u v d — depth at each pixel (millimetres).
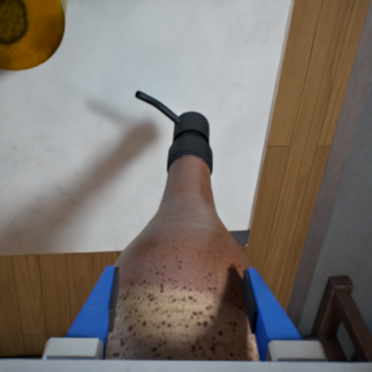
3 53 381
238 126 506
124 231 560
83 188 521
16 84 450
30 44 380
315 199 1564
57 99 463
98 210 539
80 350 189
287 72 1311
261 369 177
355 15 1251
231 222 574
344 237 1672
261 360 216
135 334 236
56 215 535
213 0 433
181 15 436
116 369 174
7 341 1725
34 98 460
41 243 553
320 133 1431
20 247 552
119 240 566
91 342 193
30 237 546
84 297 1660
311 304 1838
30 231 542
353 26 1266
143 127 491
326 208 1587
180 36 446
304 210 1582
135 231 562
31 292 1615
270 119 507
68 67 448
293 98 1356
